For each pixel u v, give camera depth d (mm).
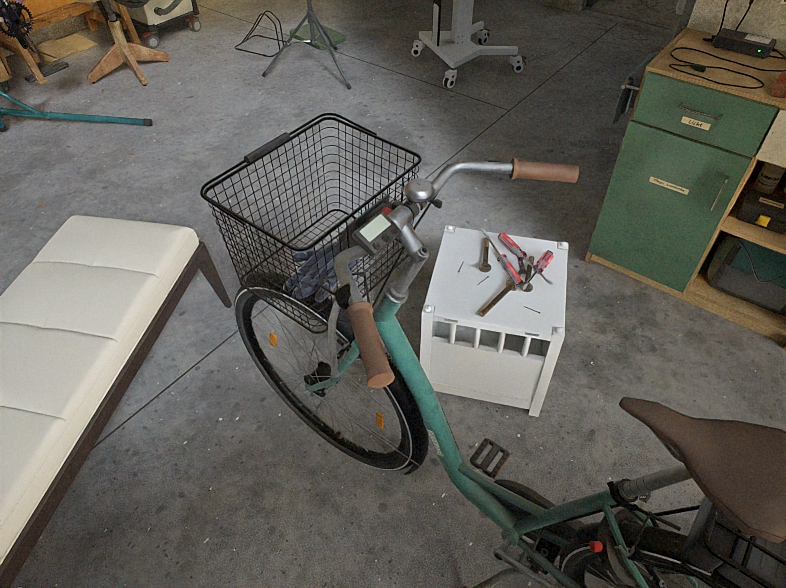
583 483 1828
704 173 1970
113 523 1753
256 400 2058
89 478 1856
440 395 2065
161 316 1868
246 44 4203
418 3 4738
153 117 3474
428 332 1814
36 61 3733
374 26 4411
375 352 763
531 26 4383
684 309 2343
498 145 3217
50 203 2884
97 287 1790
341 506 1784
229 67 3940
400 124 3387
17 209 2852
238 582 1632
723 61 1921
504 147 3202
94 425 1584
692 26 2107
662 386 2082
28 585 1631
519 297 1795
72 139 3307
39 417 1480
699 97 1841
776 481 804
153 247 1925
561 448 1914
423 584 1624
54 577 1645
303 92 3676
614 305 2362
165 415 2018
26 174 3065
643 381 2098
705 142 1929
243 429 1976
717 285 2263
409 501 1793
